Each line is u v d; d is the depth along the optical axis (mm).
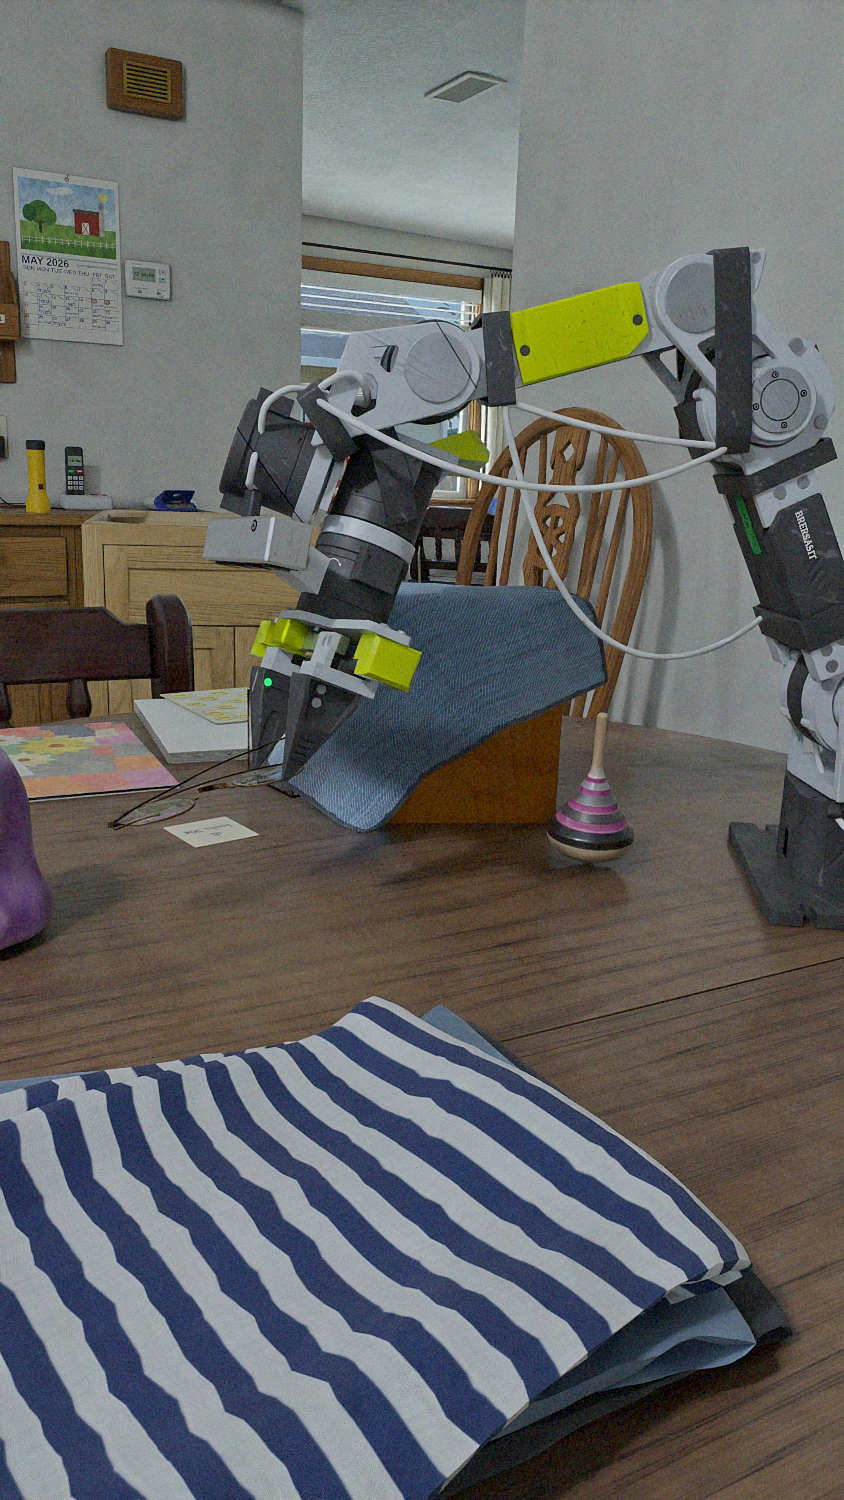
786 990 605
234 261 3356
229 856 775
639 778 1009
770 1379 344
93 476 3308
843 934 681
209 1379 303
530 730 852
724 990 602
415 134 4400
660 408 1914
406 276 6226
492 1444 304
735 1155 457
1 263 3055
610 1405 320
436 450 656
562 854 804
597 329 634
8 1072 497
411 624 811
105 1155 386
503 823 868
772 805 942
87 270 3165
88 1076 418
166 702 1195
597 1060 526
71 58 3030
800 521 674
